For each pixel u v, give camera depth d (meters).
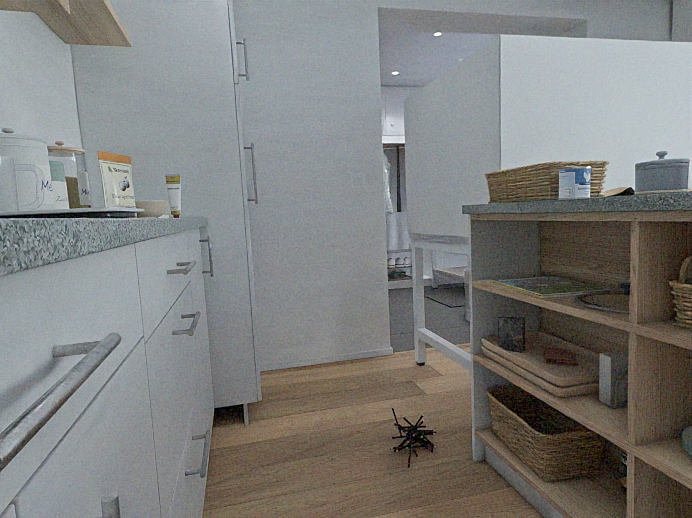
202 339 1.593
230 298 1.892
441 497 1.412
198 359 1.410
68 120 1.585
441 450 1.683
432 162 2.175
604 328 1.324
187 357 1.149
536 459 1.293
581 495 1.212
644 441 0.938
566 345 1.450
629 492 0.956
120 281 0.562
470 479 1.498
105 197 1.117
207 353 1.759
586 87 1.693
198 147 1.803
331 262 2.682
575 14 2.920
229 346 1.910
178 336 1.019
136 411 0.594
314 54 2.541
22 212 0.605
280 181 2.562
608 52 1.701
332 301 2.707
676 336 0.823
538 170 1.214
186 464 1.002
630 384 0.930
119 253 0.567
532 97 1.641
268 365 2.637
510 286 1.358
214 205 1.840
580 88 1.687
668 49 1.765
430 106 2.152
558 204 1.062
